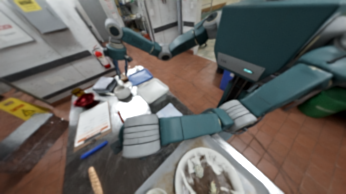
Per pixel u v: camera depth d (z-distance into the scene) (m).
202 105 1.658
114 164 0.453
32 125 1.401
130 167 0.437
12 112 1.574
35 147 1.334
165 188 0.372
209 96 1.777
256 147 1.146
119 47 0.481
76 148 0.528
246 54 0.364
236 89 0.695
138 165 0.438
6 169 1.120
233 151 0.428
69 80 2.027
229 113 0.284
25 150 1.255
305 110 1.308
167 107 0.630
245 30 0.331
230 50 0.409
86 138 0.554
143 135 0.150
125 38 0.463
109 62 2.291
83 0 4.348
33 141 1.322
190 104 1.705
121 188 0.391
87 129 0.601
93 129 0.595
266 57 0.317
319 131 1.174
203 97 1.777
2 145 1.233
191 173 0.387
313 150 1.060
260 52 0.325
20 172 1.219
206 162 0.405
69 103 2.163
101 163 0.463
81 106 0.686
